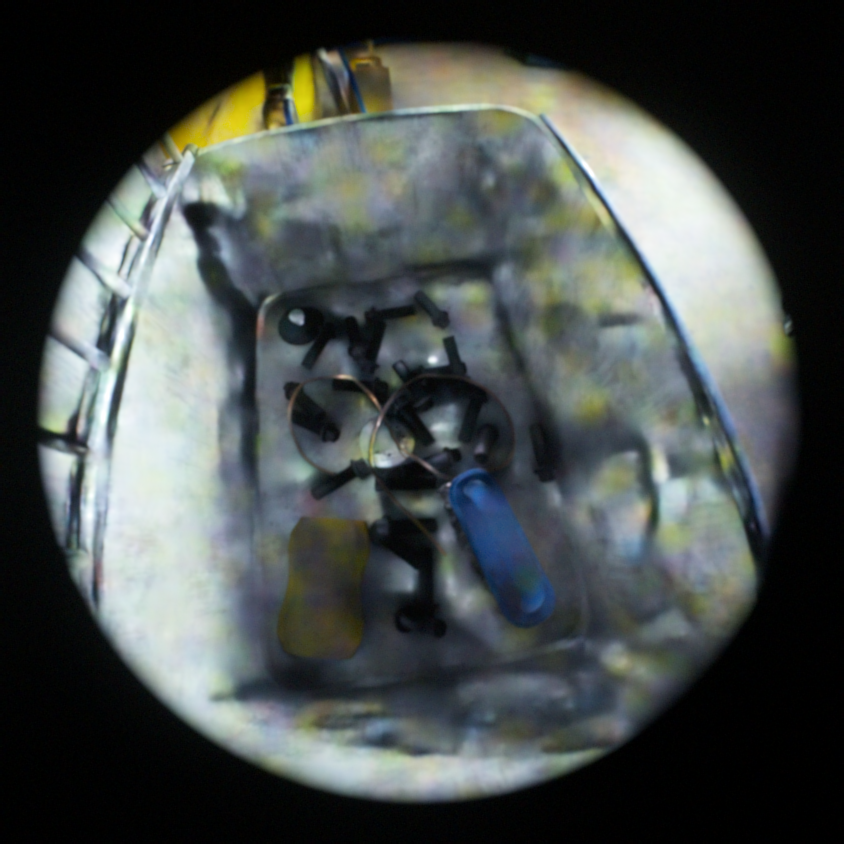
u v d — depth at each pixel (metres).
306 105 1.256
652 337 0.211
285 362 0.447
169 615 0.217
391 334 0.461
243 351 0.414
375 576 0.350
